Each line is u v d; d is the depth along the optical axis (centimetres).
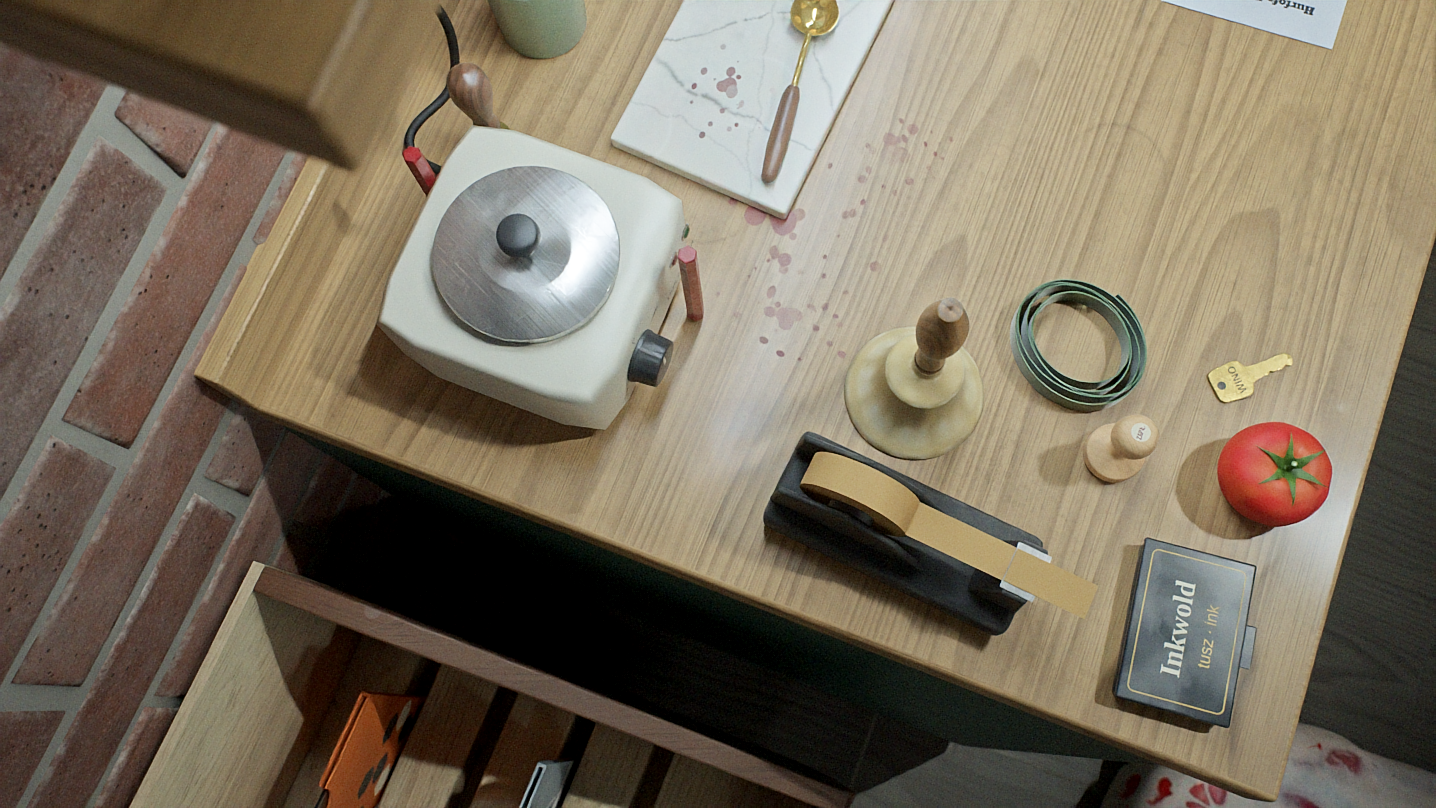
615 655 160.2
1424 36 80.6
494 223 68.5
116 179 57.8
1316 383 75.2
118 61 22.0
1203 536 73.0
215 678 82.5
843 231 77.9
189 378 69.5
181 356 68.3
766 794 103.3
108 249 59.0
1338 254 77.2
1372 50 80.5
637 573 88.1
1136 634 70.2
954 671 71.3
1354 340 75.8
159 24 21.2
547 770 92.3
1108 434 73.0
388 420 75.2
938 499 70.9
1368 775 142.0
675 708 158.6
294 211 72.1
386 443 74.9
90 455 63.7
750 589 72.5
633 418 75.1
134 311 62.5
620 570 91.3
